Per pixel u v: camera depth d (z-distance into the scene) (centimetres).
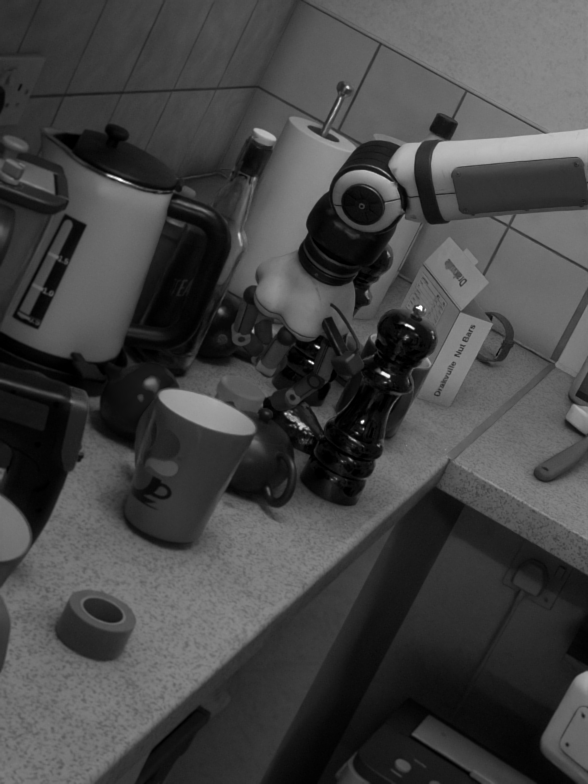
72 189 155.9
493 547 259.8
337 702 236.6
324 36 255.1
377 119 254.9
